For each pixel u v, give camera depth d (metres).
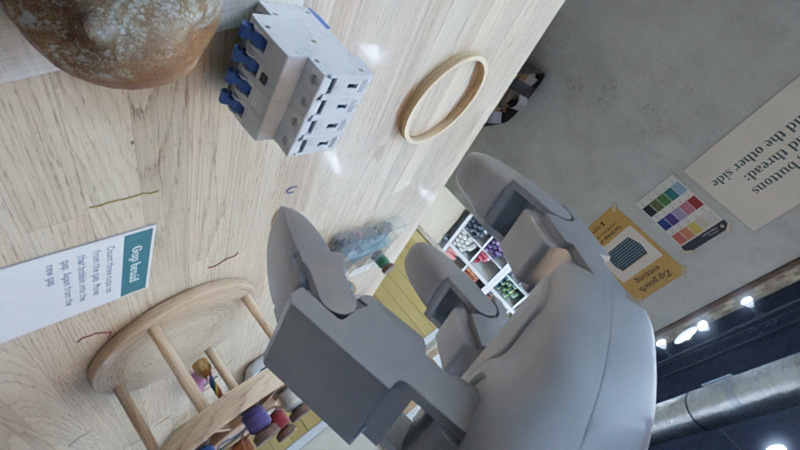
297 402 0.563
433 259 0.227
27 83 0.251
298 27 0.310
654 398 0.109
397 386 0.114
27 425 0.547
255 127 0.318
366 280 1.142
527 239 0.169
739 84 1.592
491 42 0.595
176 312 0.546
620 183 2.025
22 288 0.364
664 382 8.535
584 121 2.031
